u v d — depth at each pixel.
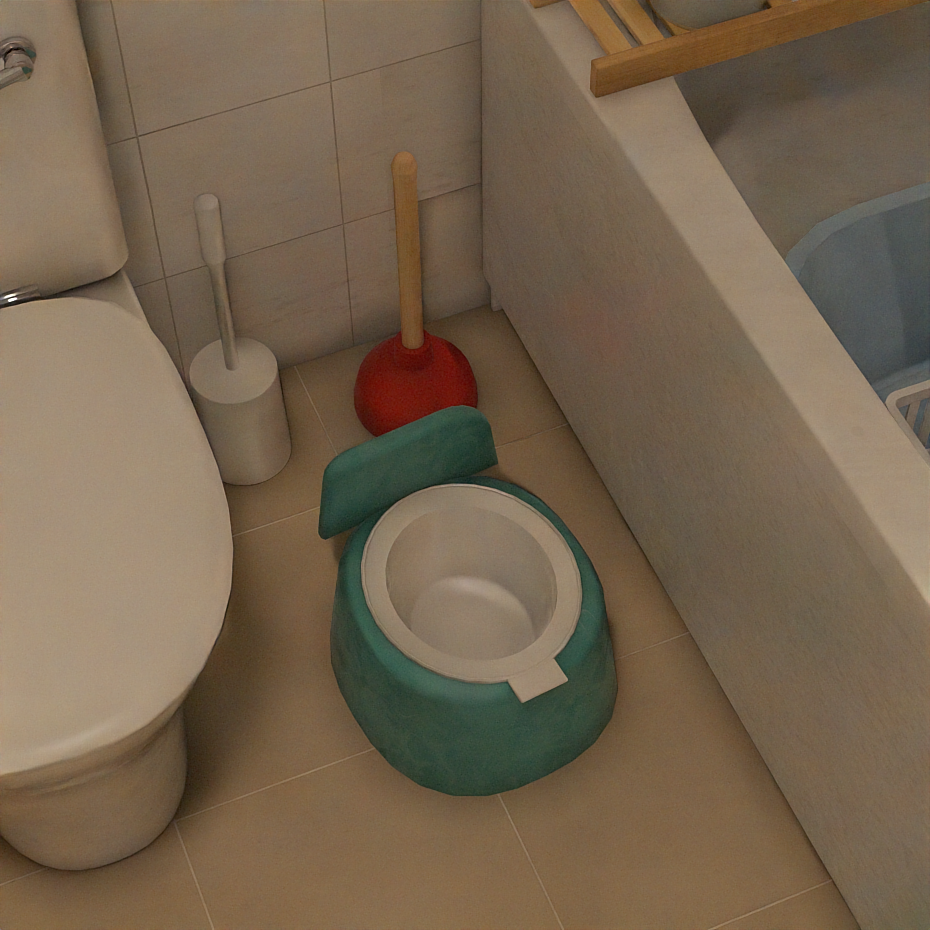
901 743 1.490
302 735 1.907
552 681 1.767
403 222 1.931
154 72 1.808
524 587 1.918
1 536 1.499
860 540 1.413
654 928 1.776
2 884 1.812
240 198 1.974
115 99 1.814
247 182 1.961
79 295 1.724
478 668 1.780
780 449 1.534
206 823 1.849
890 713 1.492
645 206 1.611
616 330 1.821
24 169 1.586
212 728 1.913
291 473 2.108
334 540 2.052
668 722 1.910
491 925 1.780
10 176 1.586
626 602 1.998
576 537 2.049
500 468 2.108
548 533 1.872
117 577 1.475
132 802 1.735
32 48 1.491
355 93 1.928
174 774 1.797
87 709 1.407
